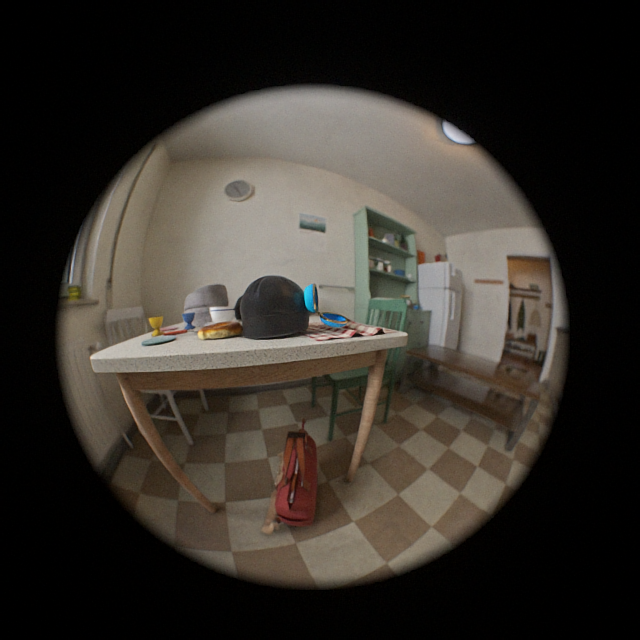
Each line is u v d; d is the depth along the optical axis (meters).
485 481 0.276
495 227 1.111
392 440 0.808
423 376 1.342
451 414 0.917
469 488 0.299
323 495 0.494
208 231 0.986
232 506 0.380
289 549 0.225
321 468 0.656
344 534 0.291
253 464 0.649
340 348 0.298
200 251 1.004
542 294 1.019
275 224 1.186
